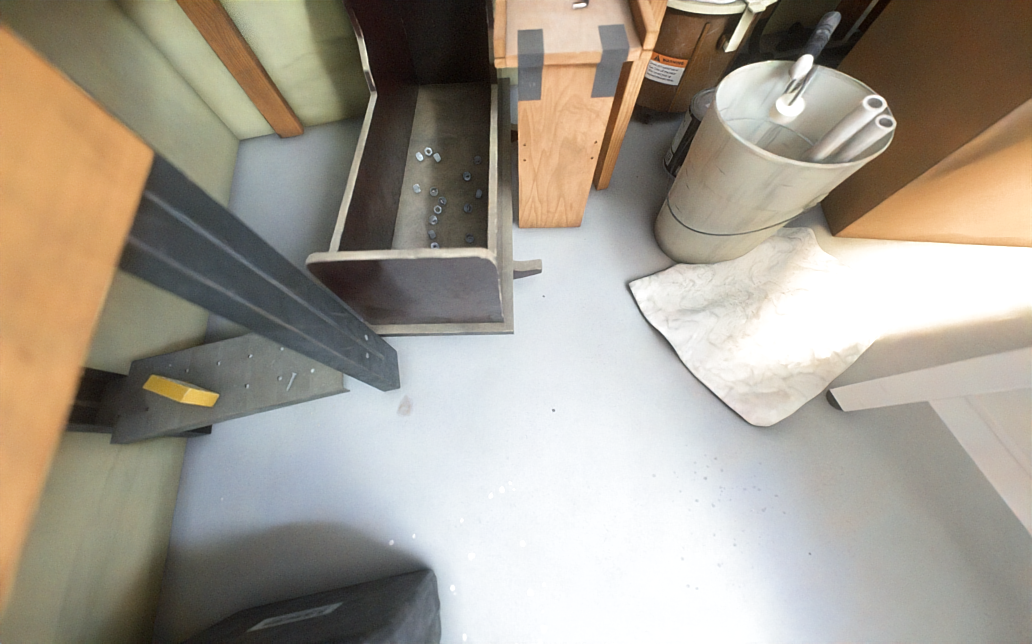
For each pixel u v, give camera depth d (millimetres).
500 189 746
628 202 984
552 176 783
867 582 587
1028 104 553
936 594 575
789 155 747
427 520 666
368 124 698
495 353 807
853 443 681
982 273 824
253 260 370
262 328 397
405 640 428
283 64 1037
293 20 949
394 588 539
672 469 680
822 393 726
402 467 710
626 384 758
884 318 762
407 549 647
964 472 649
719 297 825
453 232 812
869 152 577
